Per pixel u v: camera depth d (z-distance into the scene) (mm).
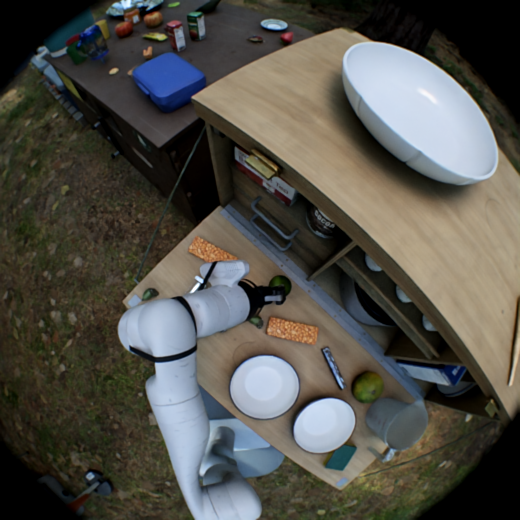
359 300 563
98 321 1338
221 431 894
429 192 303
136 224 1457
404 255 283
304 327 641
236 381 607
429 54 1978
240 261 448
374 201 297
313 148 311
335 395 618
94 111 990
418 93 332
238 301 443
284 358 639
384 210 295
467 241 289
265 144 311
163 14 778
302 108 326
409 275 279
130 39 727
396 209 295
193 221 1232
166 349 296
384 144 271
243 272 446
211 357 638
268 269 685
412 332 440
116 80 661
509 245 290
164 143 598
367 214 293
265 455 936
